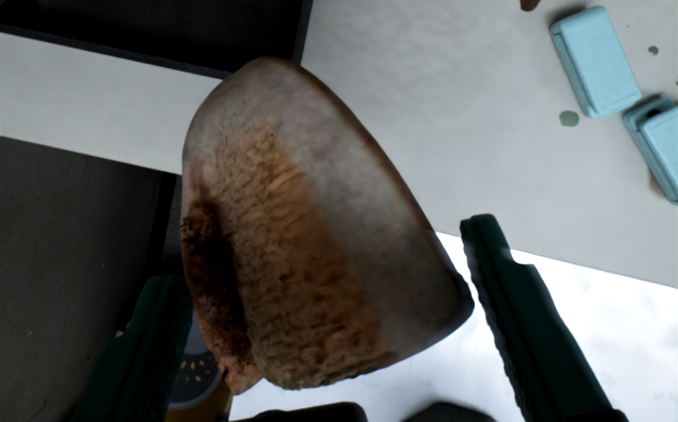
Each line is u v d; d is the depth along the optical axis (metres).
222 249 0.203
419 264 0.159
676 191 0.471
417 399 0.721
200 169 0.205
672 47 0.493
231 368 0.201
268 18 0.518
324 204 0.165
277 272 0.174
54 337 1.017
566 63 0.489
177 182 1.471
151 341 0.157
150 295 0.173
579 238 0.509
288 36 0.517
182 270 1.484
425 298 0.157
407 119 0.516
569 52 0.471
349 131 0.175
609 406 0.114
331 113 0.179
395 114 0.516
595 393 0.116
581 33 0.465
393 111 0.516
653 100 0.491
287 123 0.180
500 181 0.512
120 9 0.529
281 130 0.180
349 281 0.161
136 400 0.144
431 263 0.160
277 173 0.176
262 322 0.182
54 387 1.061
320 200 0.166
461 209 0.516
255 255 0.184
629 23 0.495
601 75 0.466
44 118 0.545
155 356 0.157
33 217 0.867
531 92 0.505
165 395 0.158
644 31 0.494
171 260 1.485
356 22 0.514
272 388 0.737
